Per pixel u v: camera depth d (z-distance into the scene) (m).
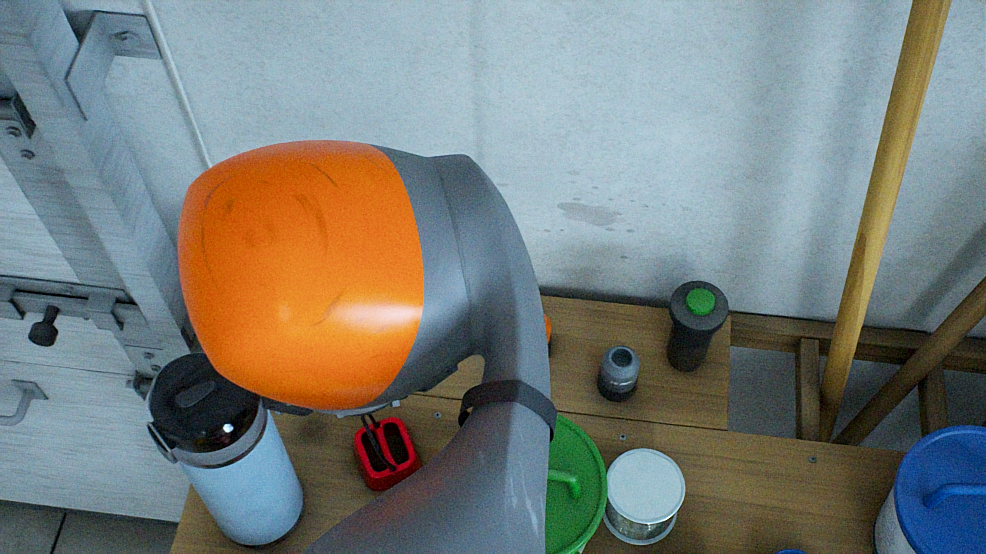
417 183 0.522
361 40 0.900
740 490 1.046
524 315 0.514
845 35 0.828
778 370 1.275
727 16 0.827
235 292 0.472
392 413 1.090
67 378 1.427
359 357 0.497
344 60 0.923
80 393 1.463
